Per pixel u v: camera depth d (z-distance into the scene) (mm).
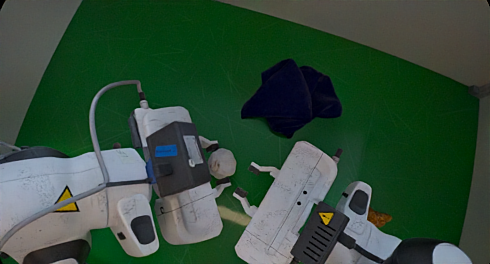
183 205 308
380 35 713
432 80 764
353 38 774
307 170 347
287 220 339
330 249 246
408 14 593
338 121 737
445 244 193
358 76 764
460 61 669
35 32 679
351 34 759
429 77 765
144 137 320
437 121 737
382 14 630
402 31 660
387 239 300
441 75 767
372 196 696
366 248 284
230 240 675
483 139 695
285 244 329
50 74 769
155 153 238
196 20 801
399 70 769
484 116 712
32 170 194
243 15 804
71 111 744
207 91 755
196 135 249
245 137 728
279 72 718
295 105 695
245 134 730
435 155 717
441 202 690
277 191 349
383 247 288
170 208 288
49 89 758
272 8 767
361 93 754
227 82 760
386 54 779
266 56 776
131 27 798
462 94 755
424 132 731
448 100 751
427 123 736
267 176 707
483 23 493
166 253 668
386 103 748
